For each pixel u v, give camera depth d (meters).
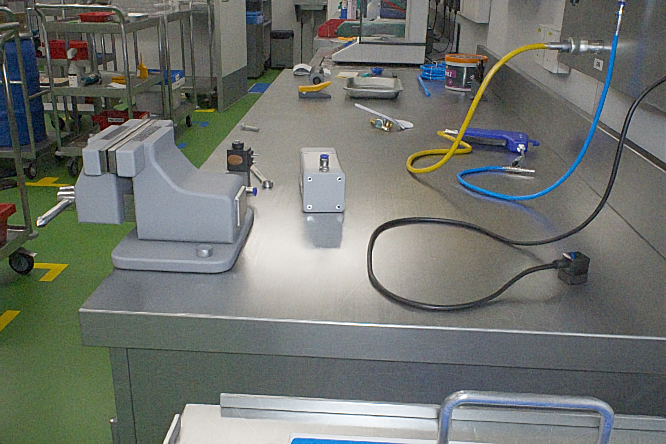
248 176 0.919
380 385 0.616
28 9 4.564
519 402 0.397
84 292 2.484
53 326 2.246
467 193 0.931
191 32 4.852
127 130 0.718
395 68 2.336
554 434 0.446
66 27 3.496
